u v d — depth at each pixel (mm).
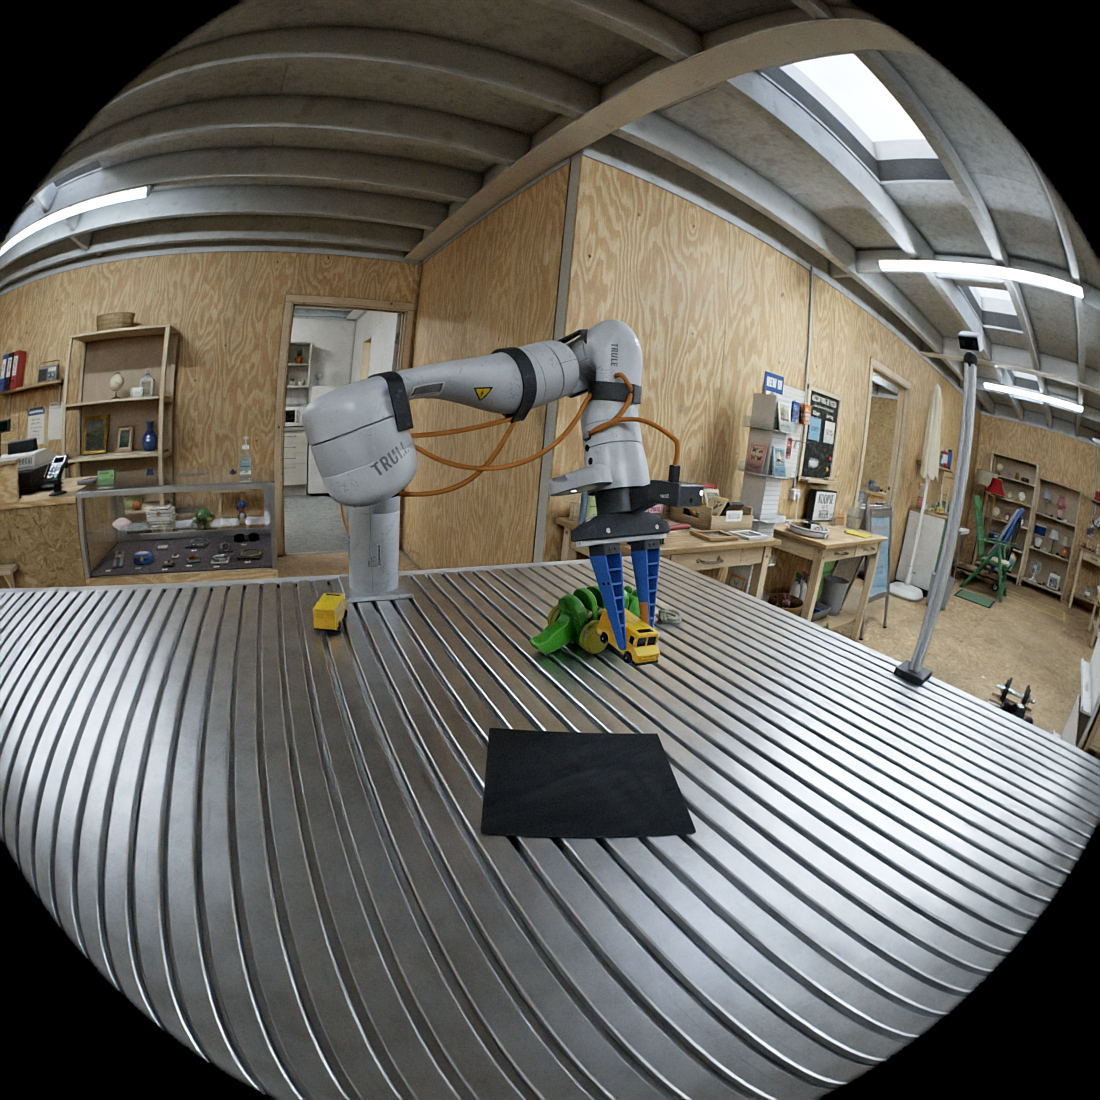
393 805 395
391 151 2085
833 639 844
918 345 3848
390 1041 172
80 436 2604
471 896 309
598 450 568
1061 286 1141
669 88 1185
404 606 843
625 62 1247
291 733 482
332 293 3436
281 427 3525
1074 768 333
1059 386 3160
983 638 3153
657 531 605
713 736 543
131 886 216
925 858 310
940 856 303
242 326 3150
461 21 1002
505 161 1949
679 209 2097
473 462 2848
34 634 480
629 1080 154
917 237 1919
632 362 564
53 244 1745
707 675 694
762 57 857
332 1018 178
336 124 1504
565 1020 207
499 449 542
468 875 330
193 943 192
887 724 553
